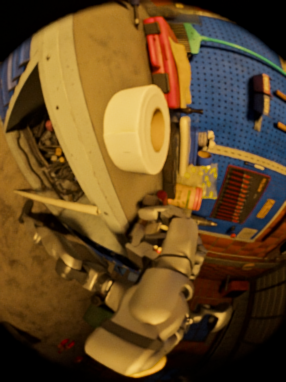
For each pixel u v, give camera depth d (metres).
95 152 0.149
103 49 0.081
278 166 0.459
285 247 0.439
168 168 0.412
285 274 1.024
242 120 0.458
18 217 0.568
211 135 0.500
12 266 0.440
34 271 0.653
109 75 0.120
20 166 0.491
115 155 0.171
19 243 0.558
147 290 0.080
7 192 0.469
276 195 0.590
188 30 0.138
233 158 0.647
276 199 0.607
